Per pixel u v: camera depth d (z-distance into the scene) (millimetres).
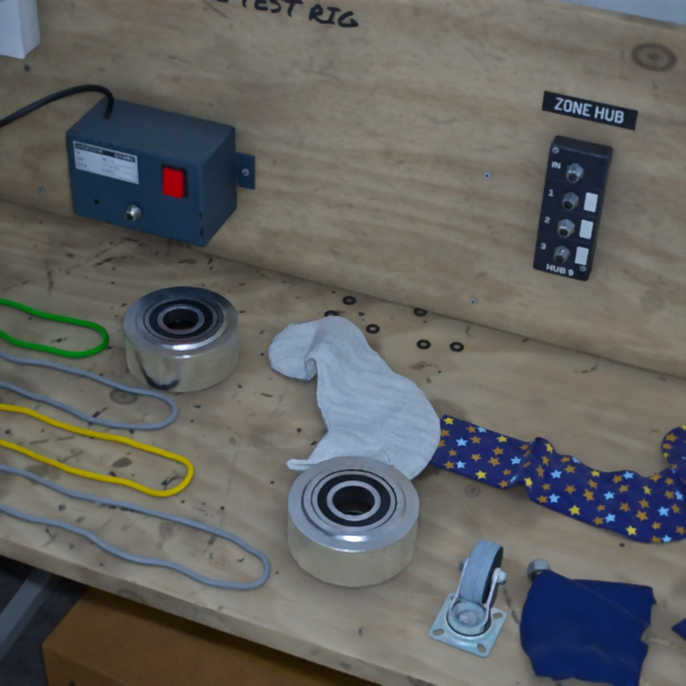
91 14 1381
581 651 1087
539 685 1087
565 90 1237
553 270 1331
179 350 1315
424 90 1291
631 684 1073
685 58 1177
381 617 1135
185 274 1485
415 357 1390
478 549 1104
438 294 1427
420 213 1375
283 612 1136
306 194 1414
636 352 1377
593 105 1235
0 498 1225
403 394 1332
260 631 1130
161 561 1168
